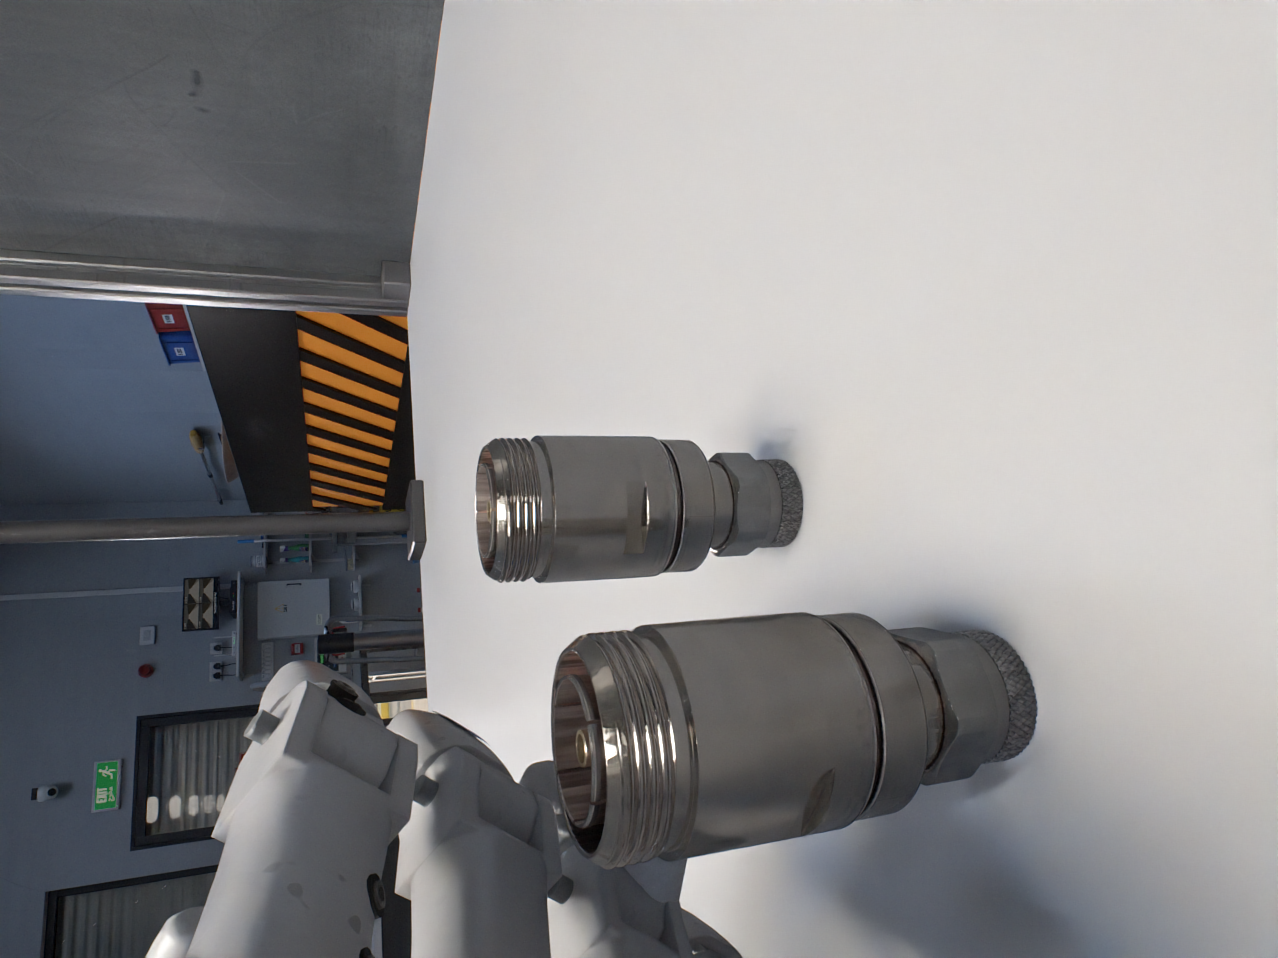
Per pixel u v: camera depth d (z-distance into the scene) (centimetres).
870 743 8.4
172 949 15.2
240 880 6.4
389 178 71.8
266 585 666.6
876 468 12.6
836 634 9.0
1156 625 8.3
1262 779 7.4
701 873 18.9
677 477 13.4
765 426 15.8
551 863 9.1
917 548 11.7
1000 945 10.4
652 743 7.6
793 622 9.1
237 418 141.6
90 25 54.5
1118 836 8.8
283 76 60.4
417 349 77.8
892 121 12.1
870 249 12.6
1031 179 9.7
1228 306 7.6
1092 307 9.0
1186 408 8.0
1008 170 10.0
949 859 11.2
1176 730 8.1
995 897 10.4
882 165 12.3
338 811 7.3
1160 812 8.3
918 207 11.6
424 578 75.5
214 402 519.0
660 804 7.7
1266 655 7.3
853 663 8.7
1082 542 9.1
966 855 10.9
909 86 11.7
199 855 602.1
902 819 12.1
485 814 9.3
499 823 9.4
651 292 21.2
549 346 31.1
